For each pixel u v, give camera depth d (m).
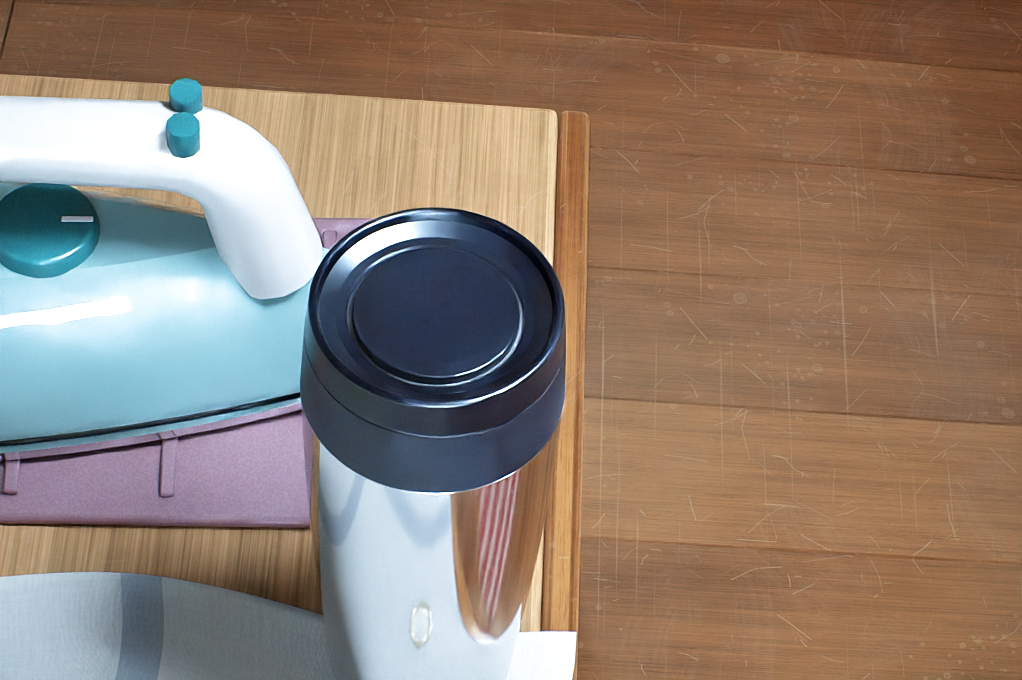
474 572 0.749
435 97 2.102
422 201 0.989
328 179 0.993
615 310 1.971
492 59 2.134
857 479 1.885
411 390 0.686
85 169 0.808
